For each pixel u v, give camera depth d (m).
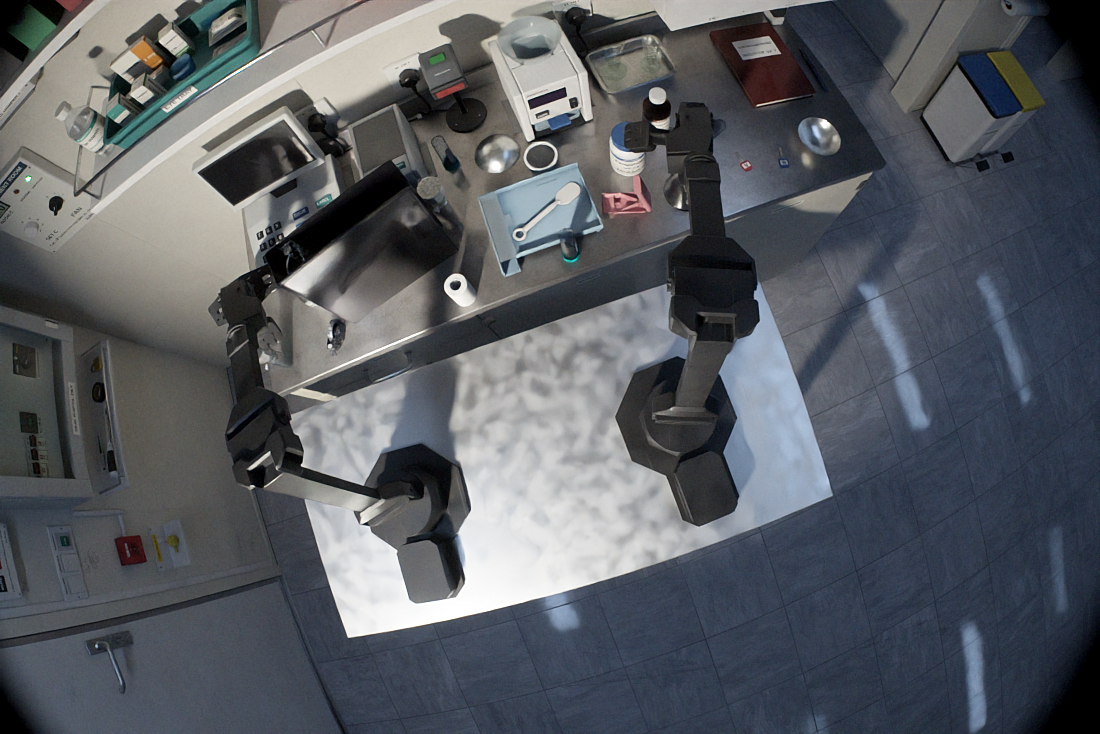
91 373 1.354
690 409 0.809
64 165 0.808
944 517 1.681
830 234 1.923
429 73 0.903
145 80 0.610
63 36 0.360
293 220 1.150
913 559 1.678
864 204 1.919
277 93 0.976
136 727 0.968
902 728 1.543
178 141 0.659
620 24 1.104
